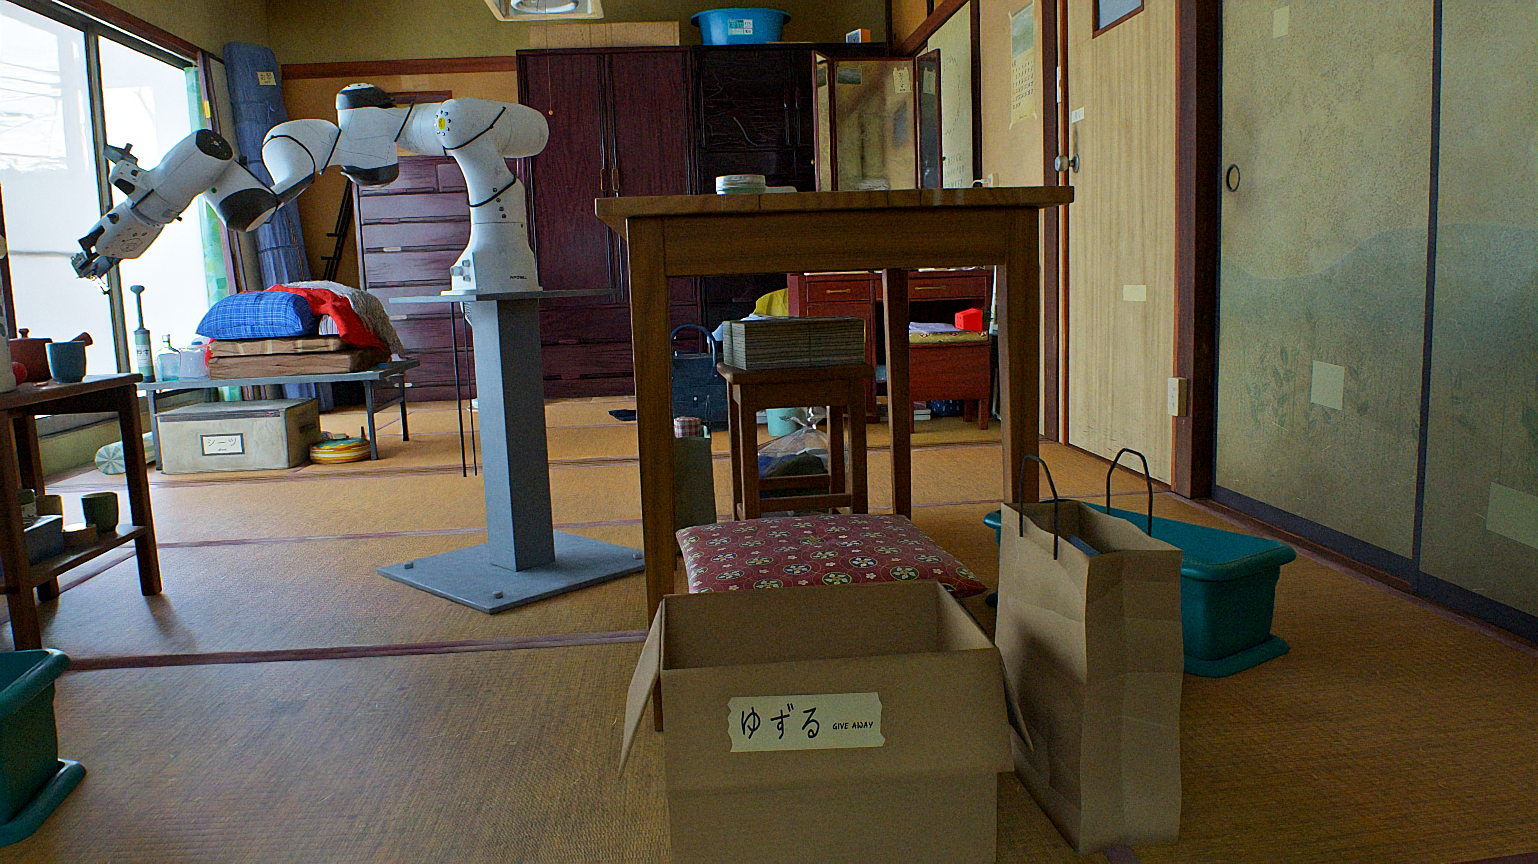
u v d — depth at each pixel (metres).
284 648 1.786
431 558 2.317
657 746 1.370
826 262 1.340
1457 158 1.702
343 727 1.453
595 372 5.625
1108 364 3.199
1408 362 1.907
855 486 1.971
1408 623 1.699
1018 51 3.842
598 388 5.641
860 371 1.924
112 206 4.236
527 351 2.167
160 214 1.827
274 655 1.752
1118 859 1.056
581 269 5.542
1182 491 2.720
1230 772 1.230
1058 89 3.450
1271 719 1.367
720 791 0.967
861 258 1.344
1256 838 1.082
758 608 1.245
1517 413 1.603
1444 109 1.724
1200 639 1.543
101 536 2.011
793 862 1.041
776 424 3.988
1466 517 1.727
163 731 1.446
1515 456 1.611
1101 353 3.249
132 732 1.444
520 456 2.174
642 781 1.273
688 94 5.465
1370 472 2.034
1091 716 1.048
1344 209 2.072
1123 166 3.012
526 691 1.572
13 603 1.674
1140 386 2.980
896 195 1.303
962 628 1.149
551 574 2.158
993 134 4.204
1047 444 3.602
